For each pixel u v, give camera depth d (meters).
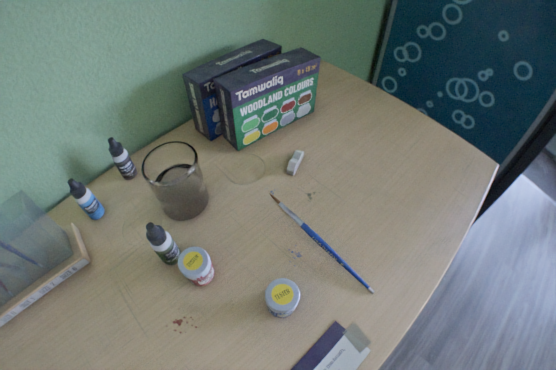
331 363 0.258
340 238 0.346
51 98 0.291
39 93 0.275
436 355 1.006
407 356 1.017
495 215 1.426
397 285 0.308
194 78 0.366
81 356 0.252
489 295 1.145
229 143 0.446
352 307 0.295
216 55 0.447
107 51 0.312
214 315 0.290
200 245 0.341
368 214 0.367
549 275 1.168
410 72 0.771
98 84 0.332
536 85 0.491
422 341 1.050
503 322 1.054
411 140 0.455
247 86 0.355
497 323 1.056
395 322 0.282
